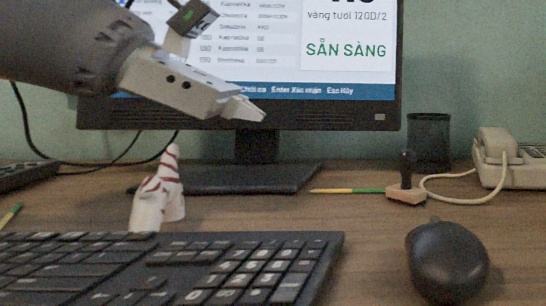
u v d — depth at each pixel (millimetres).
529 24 815
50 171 570
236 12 596
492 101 799
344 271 308
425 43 792
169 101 370
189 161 701
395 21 620
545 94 810
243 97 447
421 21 793
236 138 630
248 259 293
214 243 313
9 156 705
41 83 363
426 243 286
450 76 793
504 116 799
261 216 428
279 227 397
